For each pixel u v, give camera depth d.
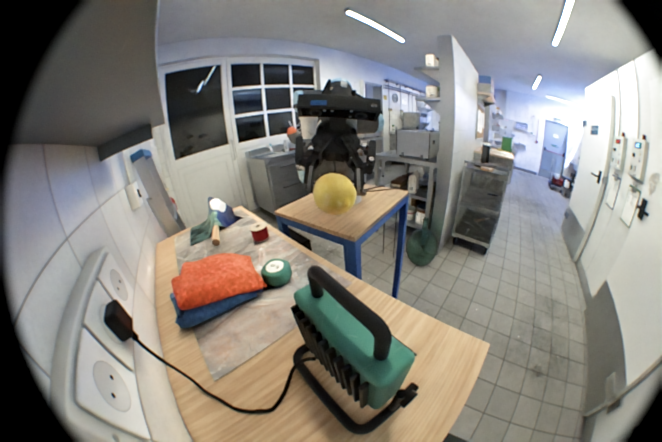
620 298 0.411
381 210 0.723
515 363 0.806
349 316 0.193
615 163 0.654
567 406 0.346
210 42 1.577
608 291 0.584
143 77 0.099
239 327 0.336
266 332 0.332
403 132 1.726
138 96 0.132
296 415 0.199
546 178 4.868
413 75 5.259
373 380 0.133
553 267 1.454
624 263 0.461
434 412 0.189
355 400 0.182
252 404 0.205
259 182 2.714
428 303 1.407
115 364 0.067
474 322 1.179
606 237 0.832
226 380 0.234
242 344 0.302
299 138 0.313
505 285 1.421
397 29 2.177
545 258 1.605
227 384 0.228
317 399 0.225
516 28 1.167
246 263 0.488
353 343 0.165
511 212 2.659
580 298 0.995
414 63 3.974
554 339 0.817
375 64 4.036
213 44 1.625
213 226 0.655
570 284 1.183
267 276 0.429
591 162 1.159
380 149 5.216
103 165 0.231
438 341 0.300
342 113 0.273
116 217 0.283
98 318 0.077
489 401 0.658
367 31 2.313
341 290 0.165
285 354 0.295
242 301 0.387
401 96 5.227
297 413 0.202
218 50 1.728
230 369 0.252
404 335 0.322
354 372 0.158
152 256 0.514
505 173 1.552
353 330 0.178
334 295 0.165
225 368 0.252
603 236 0.891
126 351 0.099
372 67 4.003
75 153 0.101
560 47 0.969
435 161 1.644
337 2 1.426
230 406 0.190
